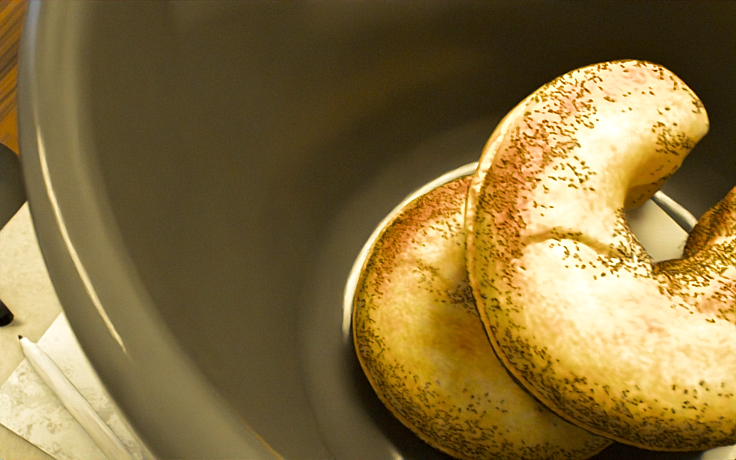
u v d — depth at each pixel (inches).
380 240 16.74
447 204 16.64
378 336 15.60
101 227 7.96
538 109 12.65
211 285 11.48
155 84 10.79
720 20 16.10
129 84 10.02
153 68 10.75
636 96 12.65
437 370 15.03
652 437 11.96
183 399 7.16
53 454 16.64
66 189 8.04
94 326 7.45
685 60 17.04
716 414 11.63
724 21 16.07
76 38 8.96
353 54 15.83
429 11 16.26
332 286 17.78
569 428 14.84
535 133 12.41
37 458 16.73
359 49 15.87
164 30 11.04
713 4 15.95
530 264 12.03
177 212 10.88
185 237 10.93
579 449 15.13
